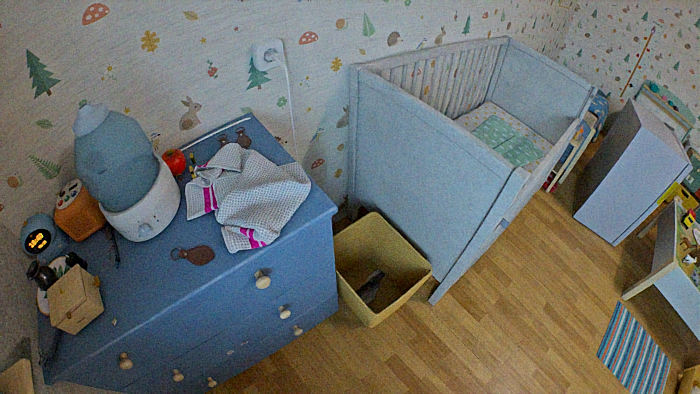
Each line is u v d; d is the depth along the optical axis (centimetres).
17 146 32.0
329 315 112.2
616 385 86.5
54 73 32.2
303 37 72.7
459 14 104.8
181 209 54.7
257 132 70.8
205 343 61.4
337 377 105.0
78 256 41.3
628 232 129.0
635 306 114.2
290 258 61.6
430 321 121.5
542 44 190.9
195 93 62.9
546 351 106.9
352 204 143.8
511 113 165.3
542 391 94.1
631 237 148.5
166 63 52.0
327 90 92.9
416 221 106.1
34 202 41.4
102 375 39.3
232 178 58.2
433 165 83.5
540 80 134.9
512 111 163.8
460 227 86.6
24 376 15.2
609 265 135.1
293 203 55.1
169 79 55.2
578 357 101.8
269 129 88.3
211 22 52.8
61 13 26.1
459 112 158.6
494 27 128.4
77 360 30.5
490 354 109.5
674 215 103.7
